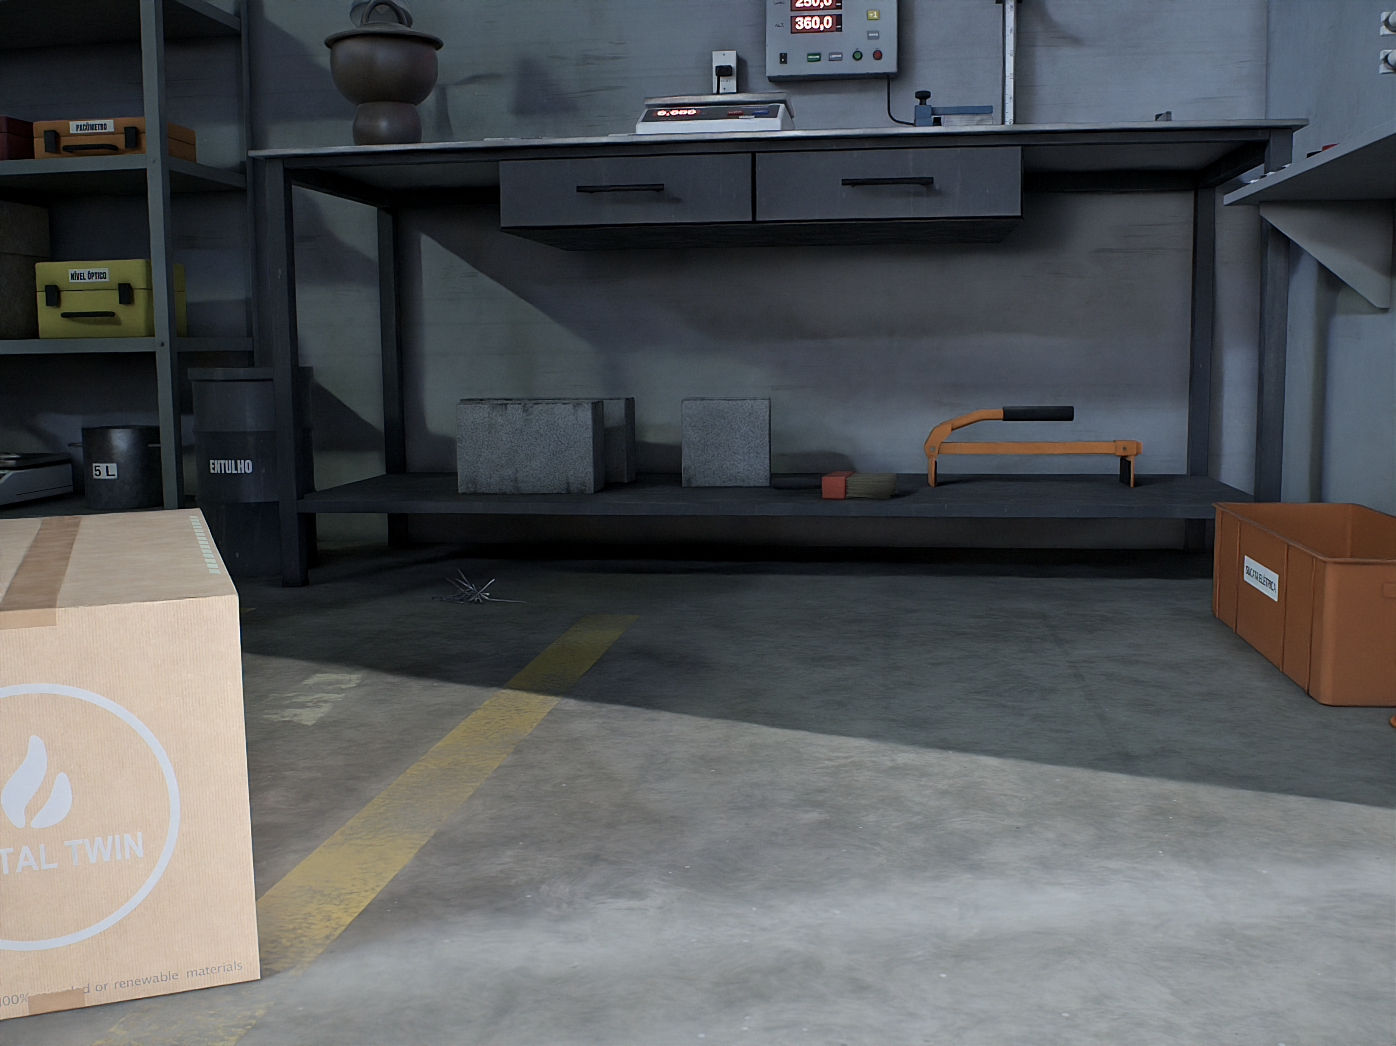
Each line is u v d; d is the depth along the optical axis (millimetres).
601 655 2172
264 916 1171
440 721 1795
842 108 3215
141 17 2945
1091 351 3203
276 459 2978
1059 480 3061
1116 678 1985
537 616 2499
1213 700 1854
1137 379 3196
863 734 1716
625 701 1890
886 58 3120
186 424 3538
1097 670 2036
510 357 3397
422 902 1203
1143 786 1497
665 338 3338
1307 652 1859
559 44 3288
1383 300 2304
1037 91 3149
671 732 1734
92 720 982
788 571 2973
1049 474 3205
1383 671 1792
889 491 2703
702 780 1540
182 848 1016
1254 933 1115
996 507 2613
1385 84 2316
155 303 3019
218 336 3497
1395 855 1278
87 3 3034
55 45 3438
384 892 1226
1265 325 2504
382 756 1641
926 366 3260
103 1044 951
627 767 1591
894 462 3298
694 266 3308
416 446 3458
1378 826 1357
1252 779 1513
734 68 3194
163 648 996
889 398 3281
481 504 2754
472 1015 995
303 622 2463
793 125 2995
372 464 3480
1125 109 3127
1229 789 1481
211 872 1026
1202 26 3082
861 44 3124
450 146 2643
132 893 1005
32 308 3348
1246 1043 937
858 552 3236
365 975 1060
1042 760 1597
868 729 1738
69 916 990
